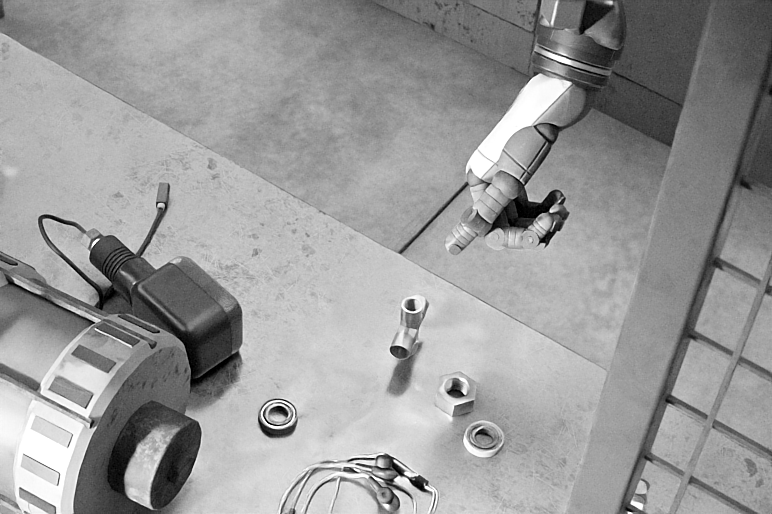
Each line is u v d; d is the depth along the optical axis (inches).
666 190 22.88
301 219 49.13
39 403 35.82
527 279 97.95
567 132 108.43
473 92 110.96
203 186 49.96
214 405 43.57
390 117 108.43
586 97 39.76
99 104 52.61
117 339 36.93
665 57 102.74
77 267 44.08
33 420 35.71
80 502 36.44
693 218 22.88
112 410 36.18
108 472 37.32
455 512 41.41
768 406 91.41
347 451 42.70
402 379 44.67
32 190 49.39
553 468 42.65
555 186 104.33
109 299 46.21
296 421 43.12
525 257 99.34
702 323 96.05
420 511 41.37
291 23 115.61
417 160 105.37
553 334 94.72
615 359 26.21
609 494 28.88
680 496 28.07
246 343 45.30
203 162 50.78
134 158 50.74
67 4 116.05
